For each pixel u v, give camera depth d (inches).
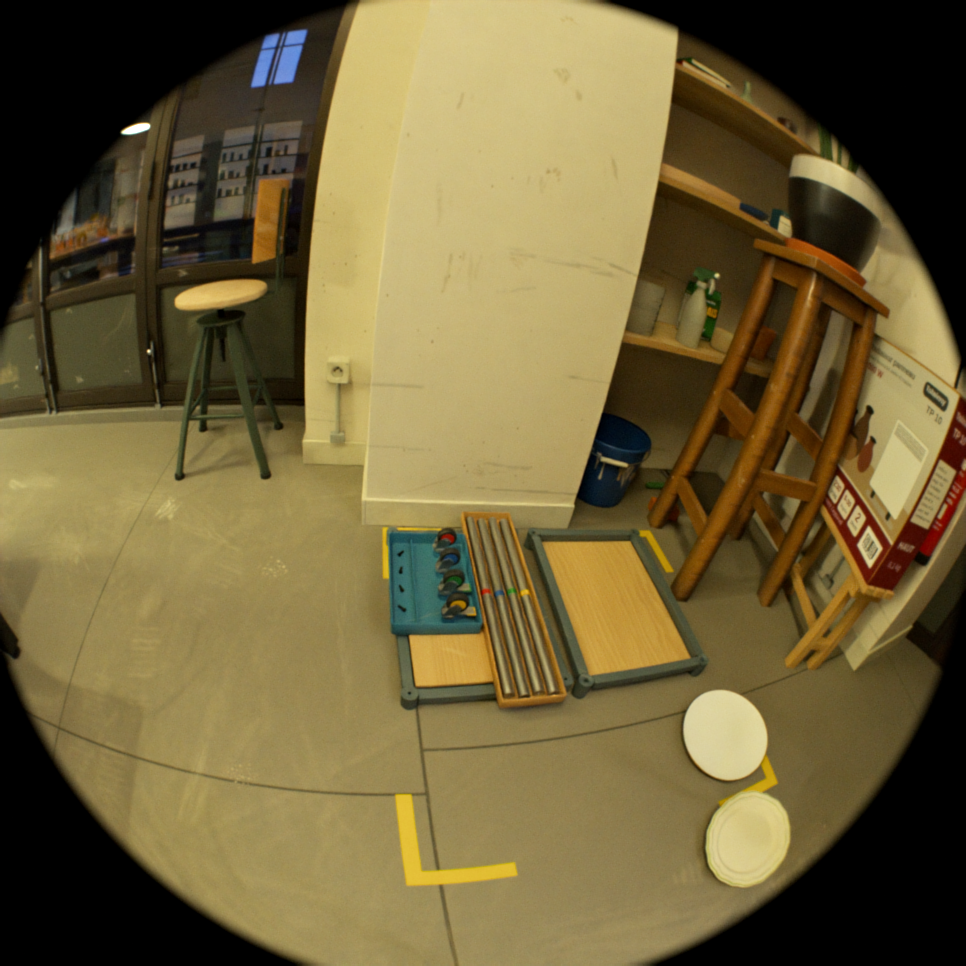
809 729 34.39
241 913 16.43
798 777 29.56
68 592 33.64
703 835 26.07
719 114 35.92
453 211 34.85
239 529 48.21
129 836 17.53
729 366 45.97
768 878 20.66
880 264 34.85
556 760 32.64
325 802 26.62
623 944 18.00
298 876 20.82
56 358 52.23
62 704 23.69
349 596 43.83
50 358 51.15
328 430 58.78
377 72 32.55
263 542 47.39
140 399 61.59
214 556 44.11
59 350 51.67
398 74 33.18
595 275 40.01
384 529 52.62
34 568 33.73
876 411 33.58
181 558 42.65
